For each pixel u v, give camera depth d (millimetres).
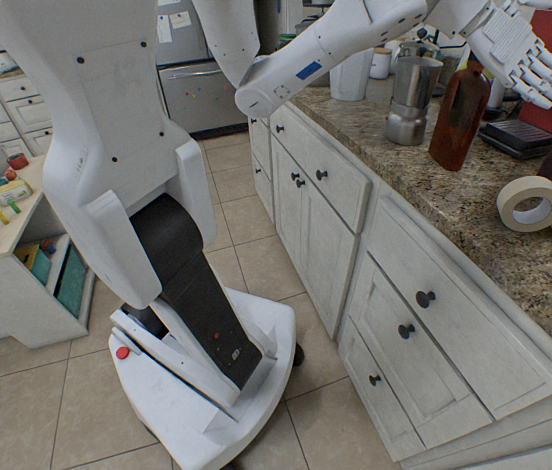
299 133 887
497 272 350
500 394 358
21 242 1256
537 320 306
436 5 341
